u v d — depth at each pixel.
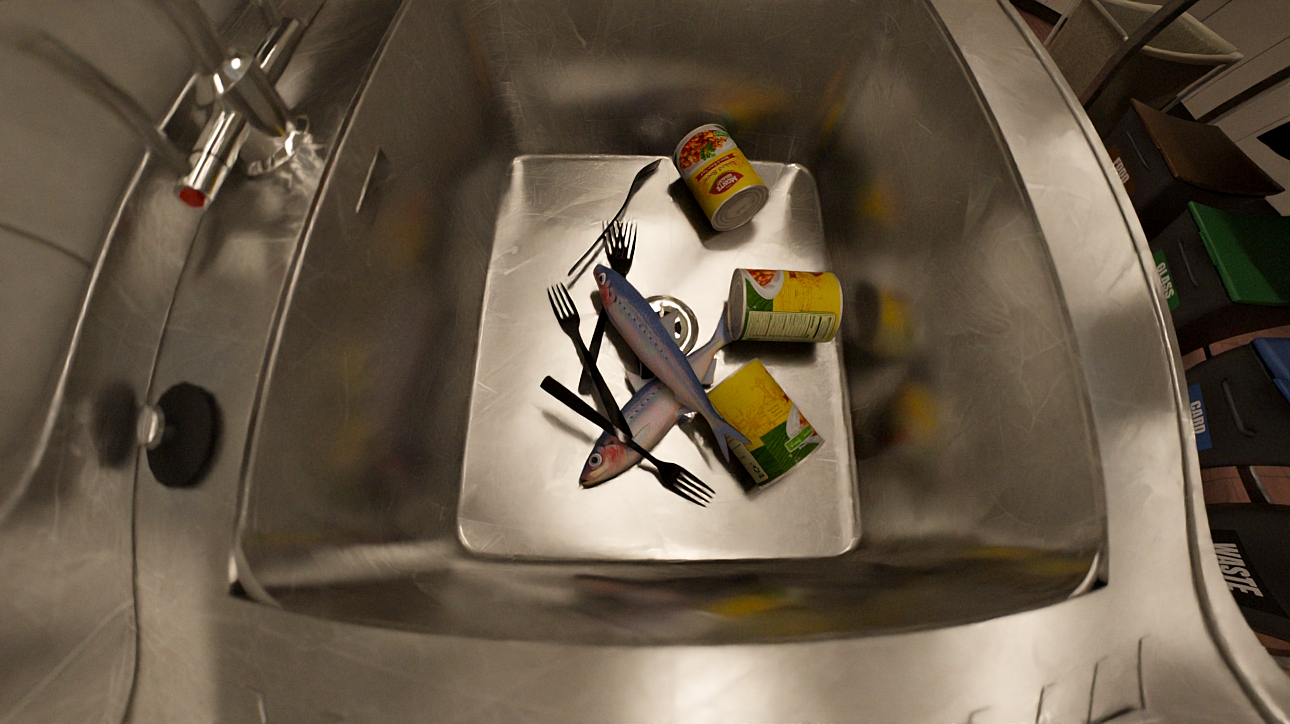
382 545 0.290
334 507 0.244
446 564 0.348
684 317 0.505
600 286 0.470
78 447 0.127
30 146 0.114
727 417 0.411
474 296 0.483
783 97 0.477
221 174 0.182
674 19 0.394
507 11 0.382
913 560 0.328
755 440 0.399
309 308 0.222
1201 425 0.742
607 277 0.463
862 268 0.453
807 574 0.338
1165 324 0.204
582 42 0.419
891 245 0.395
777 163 0.577
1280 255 0.686
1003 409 0.258
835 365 0.492
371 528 0.283
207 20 0.136
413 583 0.254
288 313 0.206
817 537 0.436
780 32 0.400
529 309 0.506
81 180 0.128
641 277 0.521
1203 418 0.737
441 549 0.378
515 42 0.416
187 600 0.154
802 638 0.165
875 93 0.406
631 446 0.418
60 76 0.095
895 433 0.387
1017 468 0.243
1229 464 0.664
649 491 0.448
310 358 0.225
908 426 0.367
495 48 0.421
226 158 0.182
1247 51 1.400
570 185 0.561
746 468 0.422
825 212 0.545
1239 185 0.768
